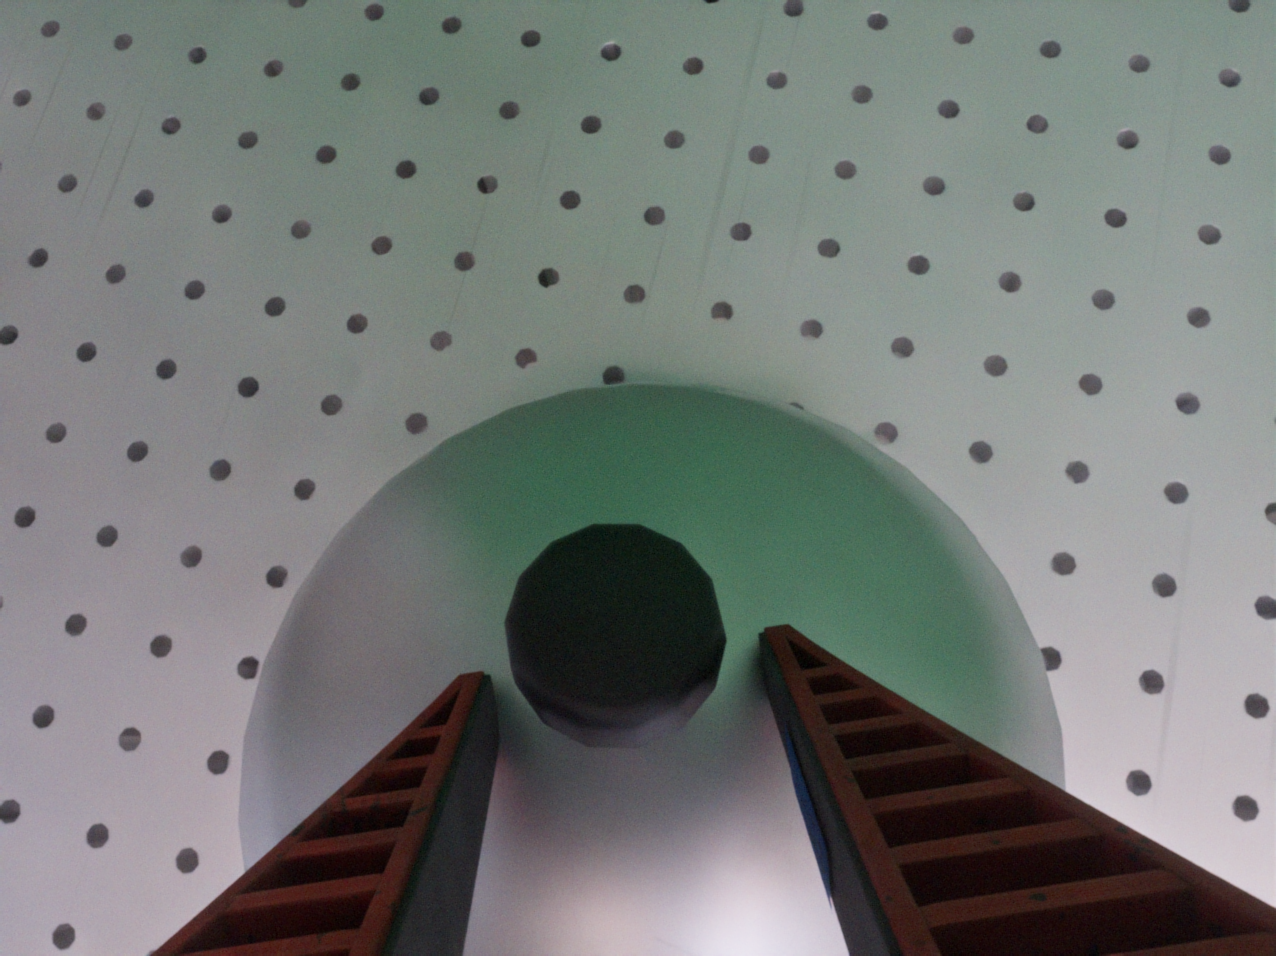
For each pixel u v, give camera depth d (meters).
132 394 0.309
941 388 0.293
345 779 0.178
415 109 0.326
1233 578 0.276
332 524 0.296
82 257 0.321
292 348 0.309
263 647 0.289
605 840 0.164
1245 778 0.264
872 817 0.106
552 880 0.164
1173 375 0.290
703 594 0.148
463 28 0.331
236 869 0.275
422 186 0.319
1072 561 0.282
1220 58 0.312
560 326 0.305
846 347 0.298
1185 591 0.276
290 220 0.320
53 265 0.321
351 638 0.189
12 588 0.298
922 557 0.191
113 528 0.304
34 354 0.315
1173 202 0.302
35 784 0.284
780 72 0.321
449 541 0.193
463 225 0.315
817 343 0.299
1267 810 0.262
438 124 0.324
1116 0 0.318
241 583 0.294
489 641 0.178
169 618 0.293
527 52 0.328
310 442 0.302
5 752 0.287
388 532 0.198
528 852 0.165
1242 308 0.293
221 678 0.288
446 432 0.300
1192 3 0.317
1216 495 0.281
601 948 0.161
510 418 0.209
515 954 0.163
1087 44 0.316
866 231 0.306
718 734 0.168
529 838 0.165
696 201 0.312
